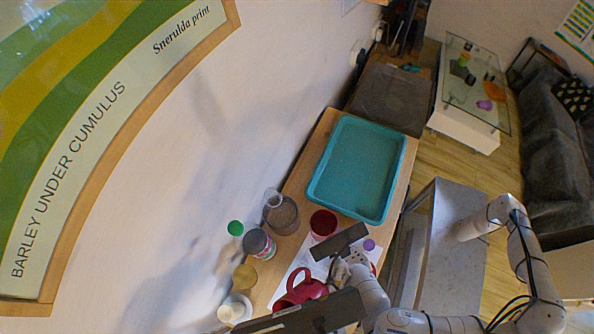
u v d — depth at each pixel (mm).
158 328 379
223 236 531
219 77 298
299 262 672
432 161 1586
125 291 271
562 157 1048
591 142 987
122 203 229
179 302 433
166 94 210
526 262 325
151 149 244
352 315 180
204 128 323
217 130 355
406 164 755
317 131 825
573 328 966
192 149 318
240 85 354
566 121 1154
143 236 282
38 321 131
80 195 157
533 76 1450
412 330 285
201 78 267
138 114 188
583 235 857
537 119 1373
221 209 475
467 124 1357
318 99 781
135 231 264
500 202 532
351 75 1122
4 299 86
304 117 727
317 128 830
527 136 1523
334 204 721
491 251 1315
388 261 1373
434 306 723
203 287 522
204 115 309
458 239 792
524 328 253
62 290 164
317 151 795
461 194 858
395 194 721
